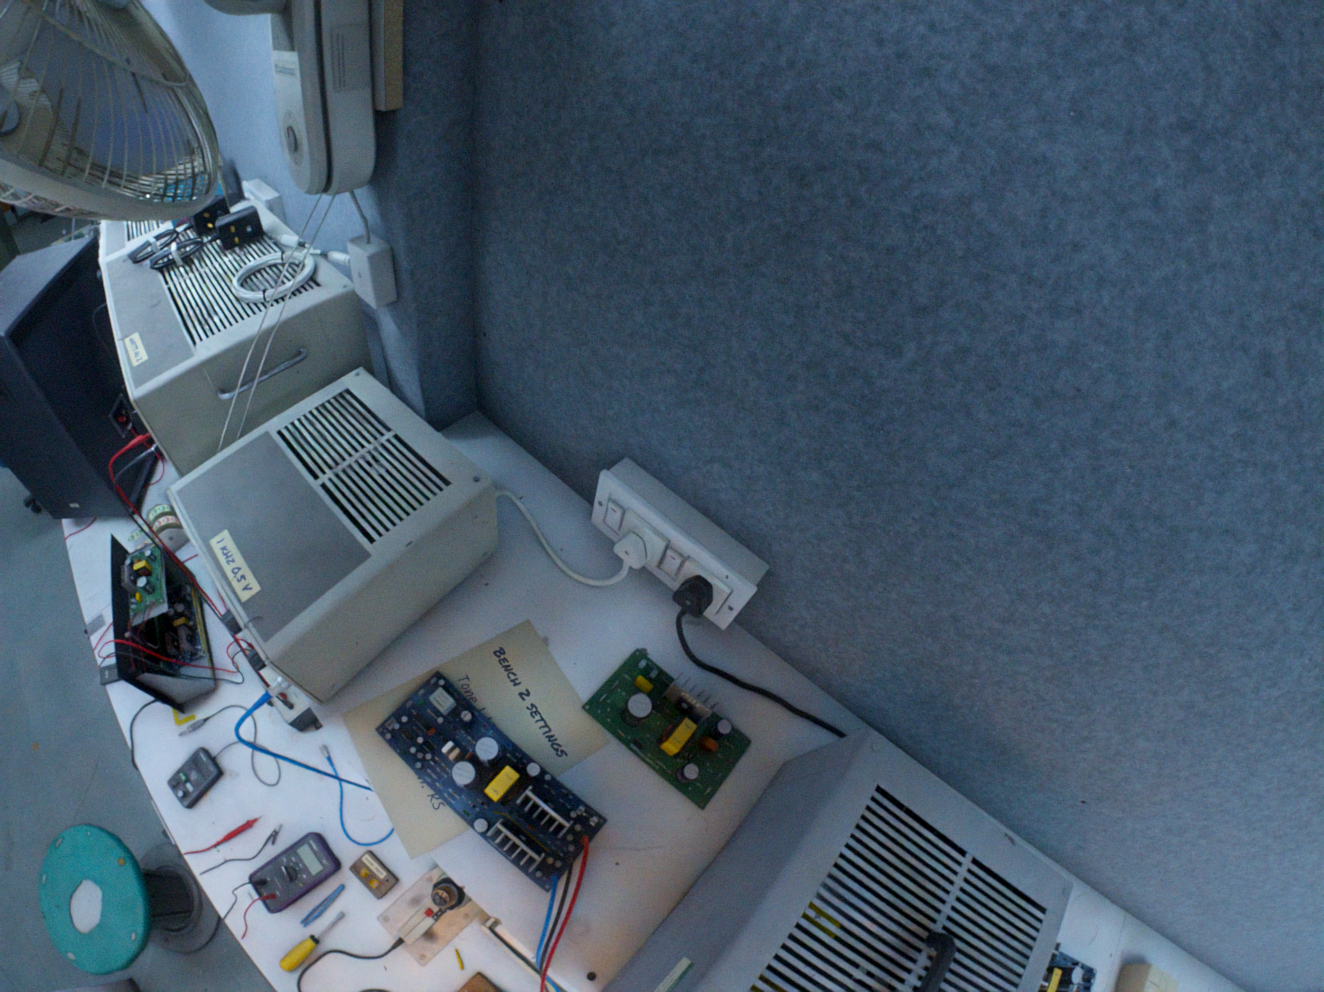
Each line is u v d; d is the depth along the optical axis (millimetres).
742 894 264
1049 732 323
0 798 803
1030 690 321
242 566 336
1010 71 157
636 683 467
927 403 282
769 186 274
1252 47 70
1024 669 317
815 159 247
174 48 231
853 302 282
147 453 464
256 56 599
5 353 523
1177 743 234
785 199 273
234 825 661
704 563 455
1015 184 186
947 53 171
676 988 211
